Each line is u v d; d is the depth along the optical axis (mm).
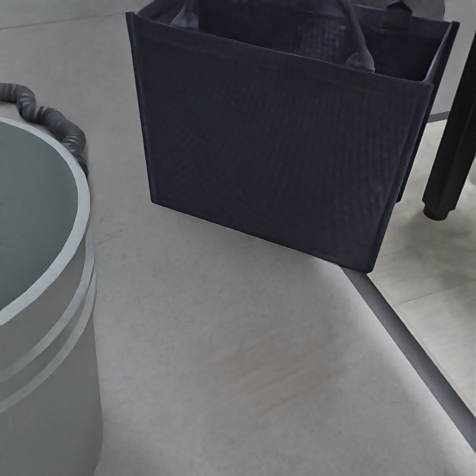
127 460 720
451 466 730
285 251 987
